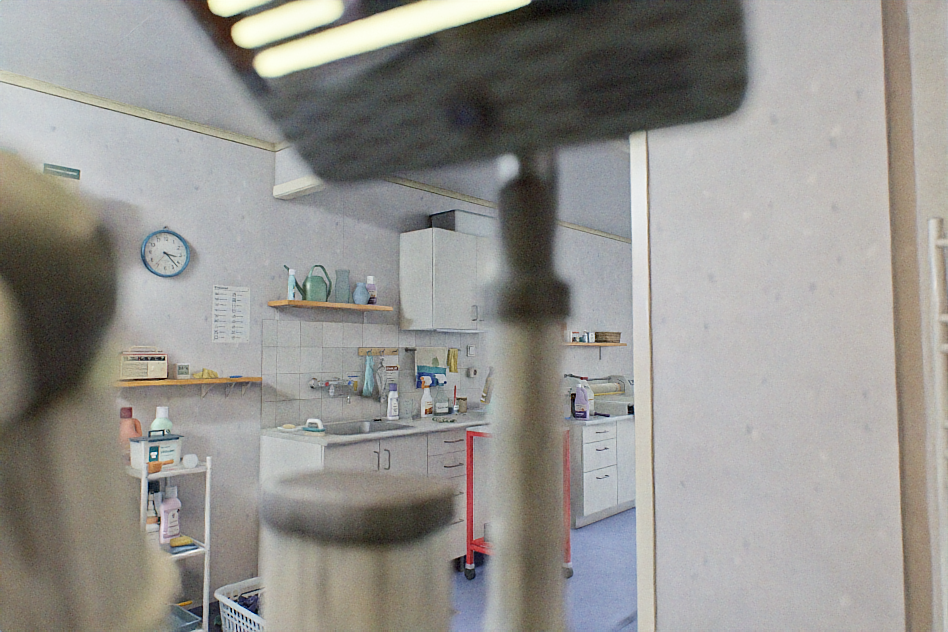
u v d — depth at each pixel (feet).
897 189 5.481
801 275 5.766
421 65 1.019
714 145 6.347
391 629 1.353
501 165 13.214
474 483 12.730
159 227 10.244
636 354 6.774
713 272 6.301
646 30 0.873
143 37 7.819
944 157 5.273
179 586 10.258
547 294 1.153
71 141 9.359
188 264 10.568
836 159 5.616
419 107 1.090
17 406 0.568
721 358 6.214
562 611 1.171
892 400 5.266
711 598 6.183
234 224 11.198
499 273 1.201
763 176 6.022
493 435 1.192
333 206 12.779
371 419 13.143
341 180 1.299
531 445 1.152
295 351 11.976
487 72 0.996
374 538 1.348
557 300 1.161
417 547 1.391
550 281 1.158
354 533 1.360
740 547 6.023
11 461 0.668
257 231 11.521
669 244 6.620
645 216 6.770
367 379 12.976
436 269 13.332
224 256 11.038
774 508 5.837
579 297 19.389
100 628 0.757
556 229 1.225
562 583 1.175
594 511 15.941
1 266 0.583
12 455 0.669
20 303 0.595
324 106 1.147
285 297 11.892
